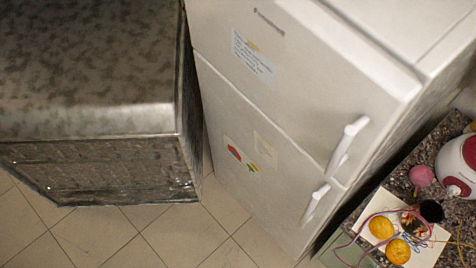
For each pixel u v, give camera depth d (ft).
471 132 4.417
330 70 2.514
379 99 2.328
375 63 2.277
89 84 4.752
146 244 7.086
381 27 2.371
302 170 3.930
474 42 2.502
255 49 3.076
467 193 4.267
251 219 7.288
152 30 5.100
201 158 7.328
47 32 5.074
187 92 5.522
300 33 2.506
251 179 5.576
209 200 7.432
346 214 7.350
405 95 2.192
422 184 4.404
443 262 4.209
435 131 4.858
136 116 4.674
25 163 5.481
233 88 3.950
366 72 2.273
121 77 4.796
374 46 2.376
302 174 3.998
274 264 6.958
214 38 3.529
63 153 5.296
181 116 4.927
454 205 4.470
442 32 2.359
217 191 7.507
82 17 5.181
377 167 4.516
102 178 6.126
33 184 6.343
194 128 6.285
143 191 6.738
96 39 5.033
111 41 5.022
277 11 2.543
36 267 6.907
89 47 4.980
